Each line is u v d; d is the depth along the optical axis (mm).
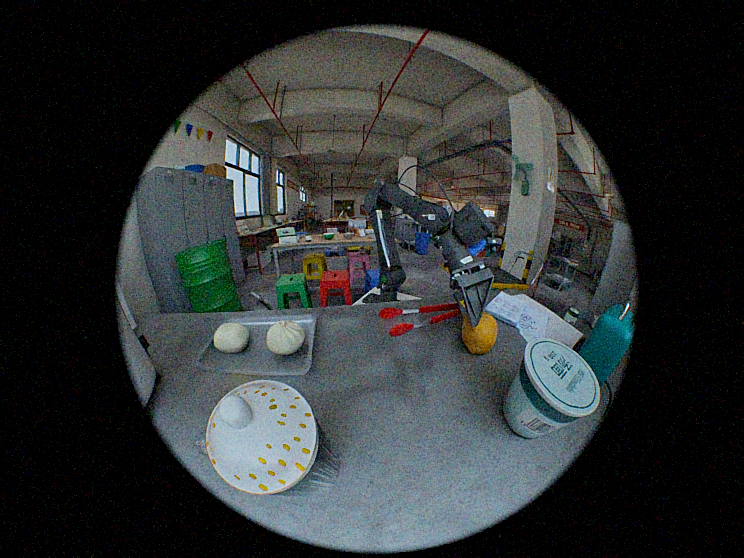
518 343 291
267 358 245
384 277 550
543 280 3071
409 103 2278
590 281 4001
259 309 1065
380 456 133
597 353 115
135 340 85
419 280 2751
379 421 175
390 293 581
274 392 84
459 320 382
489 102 1311
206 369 184
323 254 2327
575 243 5497
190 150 921
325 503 76
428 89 1813
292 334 259
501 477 83
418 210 382
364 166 7954
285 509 59
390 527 56
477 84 1276
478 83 1250
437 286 2557
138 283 590
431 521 58
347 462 124
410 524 58
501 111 1345
